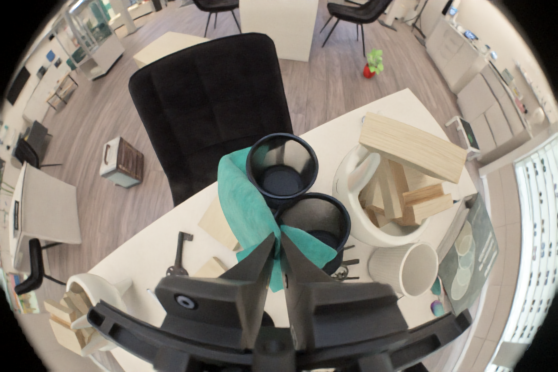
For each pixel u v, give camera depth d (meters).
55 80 1.267
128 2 1.146
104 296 0.159
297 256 0.088
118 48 1.408
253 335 0.066
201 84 0.396
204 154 0.598
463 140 1.313
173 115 0.438
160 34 1.692
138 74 0.291
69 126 1.249
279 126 0.555
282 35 1.166
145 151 1.141
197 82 0.384
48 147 1.170
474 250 0.241
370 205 0.184
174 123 0.462
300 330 0.059
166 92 0.367
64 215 0.784
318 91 1.314
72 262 0.845
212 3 1.147
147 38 1.696
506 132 0.716
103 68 1.331
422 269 0.211
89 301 0.138
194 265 0.277
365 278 0.279
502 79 0.545
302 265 0.080
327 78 1.366
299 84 1.328
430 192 0.150
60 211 0.743
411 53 1.704
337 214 0.226
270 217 0.126
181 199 0.582
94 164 1.105
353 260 0.269
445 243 0.287
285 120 0.540
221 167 0.270
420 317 0.251
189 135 0.515
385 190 0.170
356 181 0.166
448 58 1.349
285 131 0.569
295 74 1.362
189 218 0.297
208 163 0.620
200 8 1.042
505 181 0.807
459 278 0.232
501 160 0.856
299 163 0.283
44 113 1.326
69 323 0.070
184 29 1.676
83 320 0.091
